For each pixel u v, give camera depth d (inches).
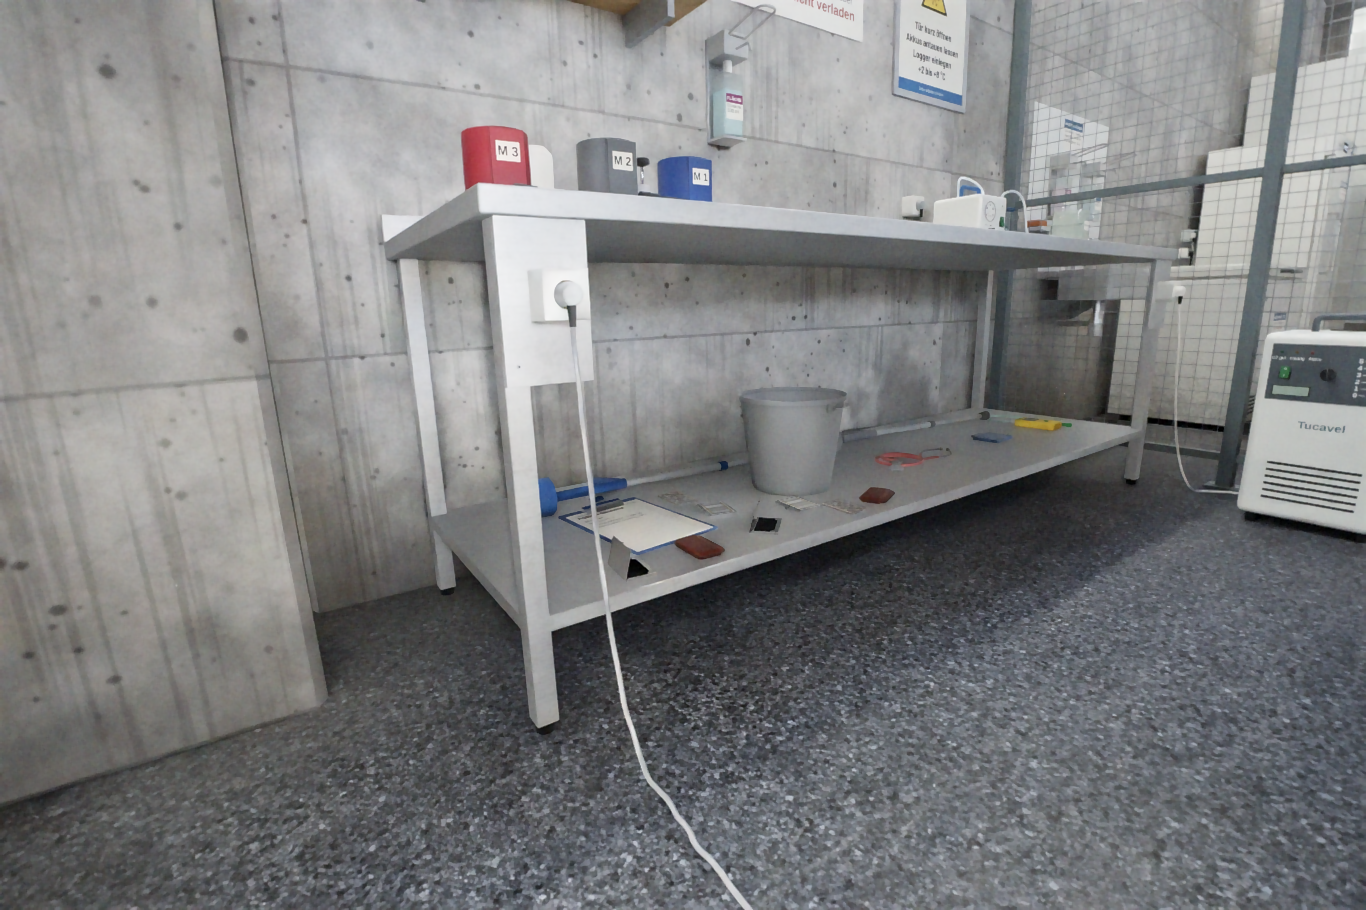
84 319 33.48
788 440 61.94
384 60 54.24
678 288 75.72
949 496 64.19
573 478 72.17
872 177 91.25
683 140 72.55
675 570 46.60
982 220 88.21
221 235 36.35
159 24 33.00
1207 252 160.07
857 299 93.88
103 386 34.45
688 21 70.20
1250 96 170.43
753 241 51.13
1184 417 131.63
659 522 56.71
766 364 85.83
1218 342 124.66
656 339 75.22
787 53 78.76
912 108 93.61
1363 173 154.29
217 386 37.55
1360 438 66.52
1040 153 115.19
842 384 95.23
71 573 34.99
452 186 59.34
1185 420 131.56
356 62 53.08
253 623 40.84
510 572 47.03
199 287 36.20
